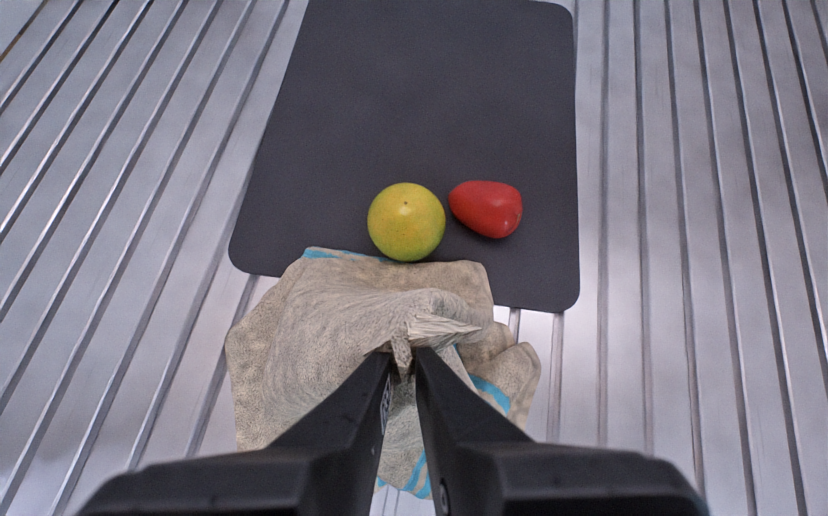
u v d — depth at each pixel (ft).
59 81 1.305
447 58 1.383
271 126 1.248
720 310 1.098
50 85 1.288
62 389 0.976
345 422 0.238
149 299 1.051
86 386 0.962
